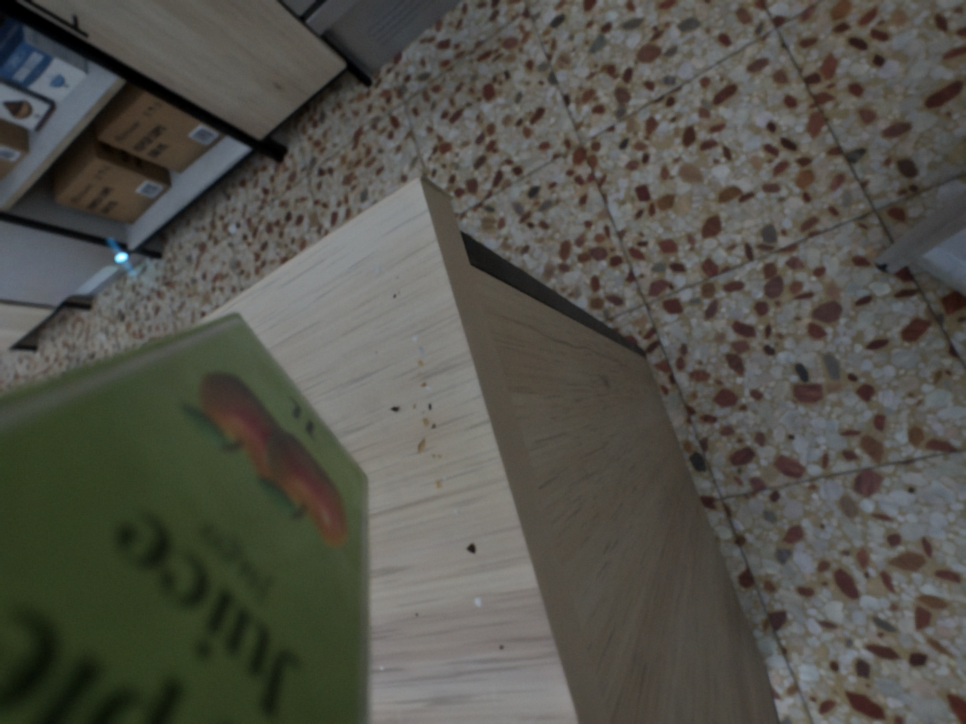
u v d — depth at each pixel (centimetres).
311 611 9.9
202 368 12.2
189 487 8.7
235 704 6.7
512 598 21.0
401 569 24.0
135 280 210.8
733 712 47.5
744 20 100.3
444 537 23.0
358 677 10.0
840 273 88.8
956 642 78.1
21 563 5.3
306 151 163.4
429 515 23.5
